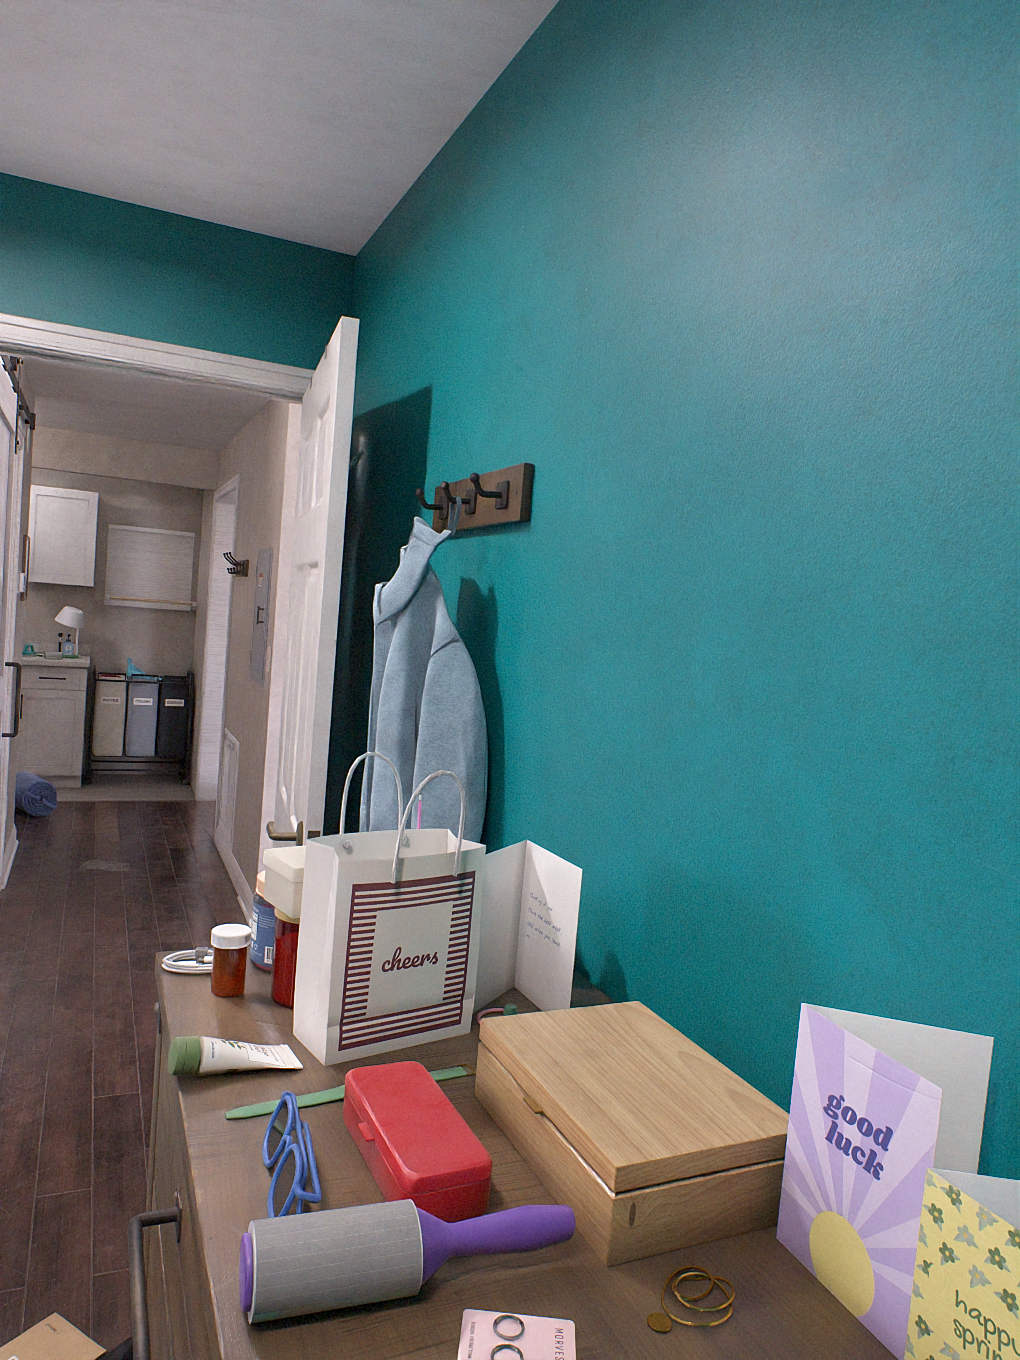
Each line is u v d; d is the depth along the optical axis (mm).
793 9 942
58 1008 3271
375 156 2015
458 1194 672
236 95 1815
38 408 5399
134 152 2091
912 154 791
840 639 839
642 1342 581
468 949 971
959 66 751
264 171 2131
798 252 917
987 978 687
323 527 1891
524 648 1454
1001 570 693
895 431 793
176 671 7442
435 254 1956
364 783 1734
